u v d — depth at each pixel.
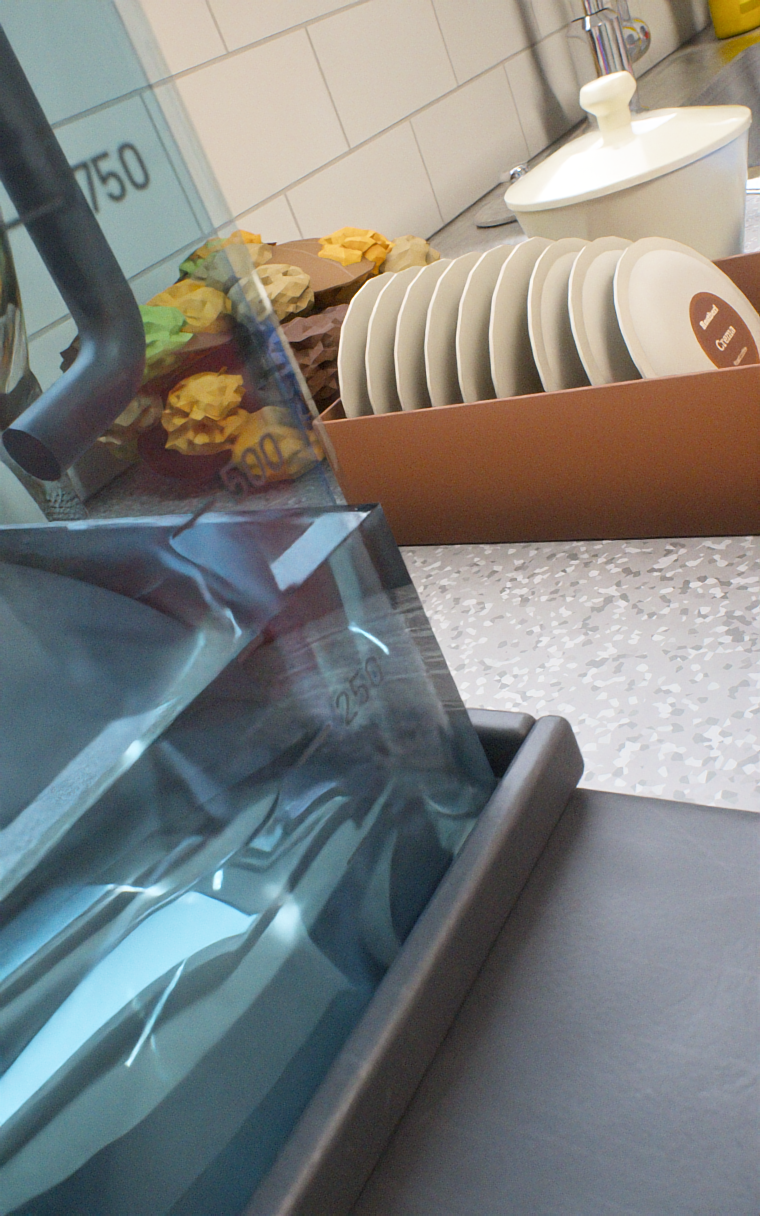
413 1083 0.125
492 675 0.249
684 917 0.135
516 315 0.284
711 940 0.131
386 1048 0.122
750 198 0.513
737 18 0.992
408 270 0.320
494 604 0.276
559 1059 0.124
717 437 0.248
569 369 0.276
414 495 0.310
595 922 0.139
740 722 0.205
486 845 0.142
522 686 0.241
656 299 0.266
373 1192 0.119
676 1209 0.105
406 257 0.451
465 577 0.294
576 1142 0.115
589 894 0.144
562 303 0.279
